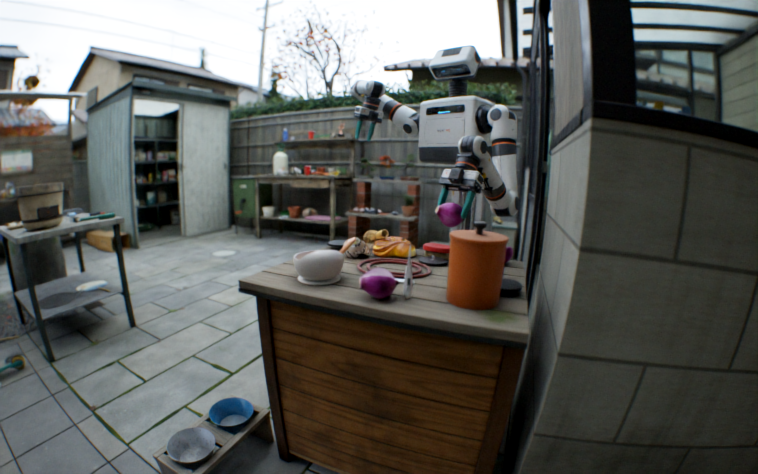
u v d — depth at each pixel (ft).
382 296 2.319
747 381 1.352
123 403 3.511
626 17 1.279
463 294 2.227
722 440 1.459
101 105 11.184
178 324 5.976
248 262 10.589
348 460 2.796
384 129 13.604
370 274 2.404
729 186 1.261
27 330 4.582
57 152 10.809
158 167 16.644
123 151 10.946
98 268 8.971
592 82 1.455
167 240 13.446
